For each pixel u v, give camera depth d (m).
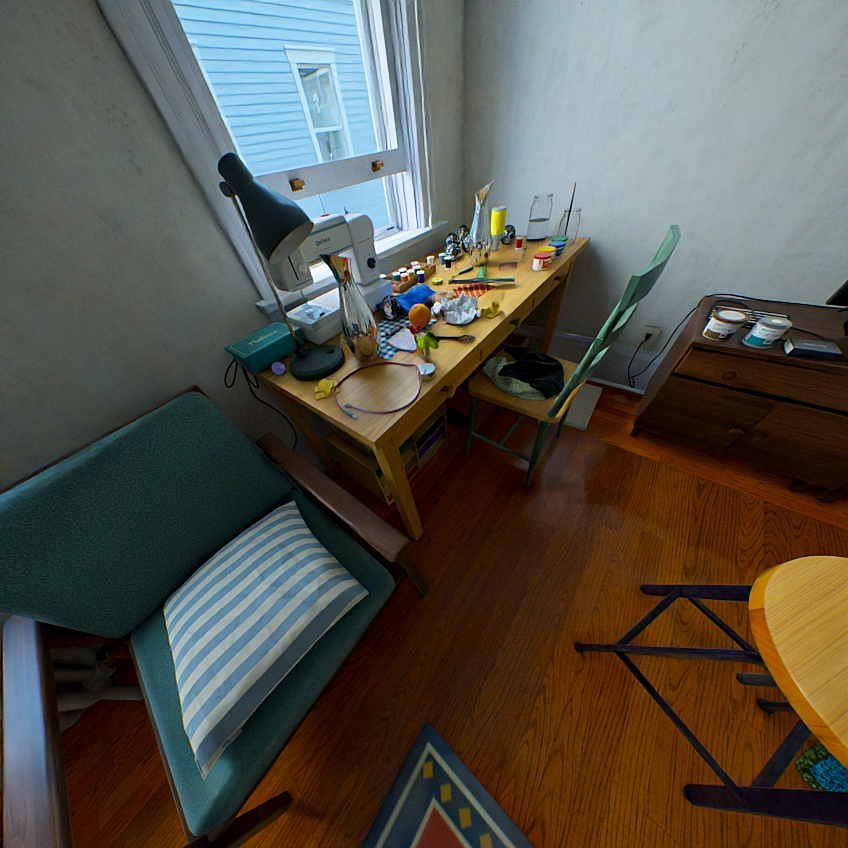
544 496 1.192
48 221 0.543
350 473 1.331
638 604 0.895
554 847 0.618
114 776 0.784
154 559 0.644
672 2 0.793
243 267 0.824
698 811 0.625
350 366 0.747
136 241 0.641
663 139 0.955
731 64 0.798
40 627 0.548
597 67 0.943
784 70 0.759
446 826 0.653
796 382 0.841
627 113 0.966
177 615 0.570
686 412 1.086
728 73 0.809
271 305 0.869
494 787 0.685
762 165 0.871
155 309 0.712
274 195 0.471
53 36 0.476
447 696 0.807
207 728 0.461
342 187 0.998
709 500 1.090
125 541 0.598
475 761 0.717
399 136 1.090
